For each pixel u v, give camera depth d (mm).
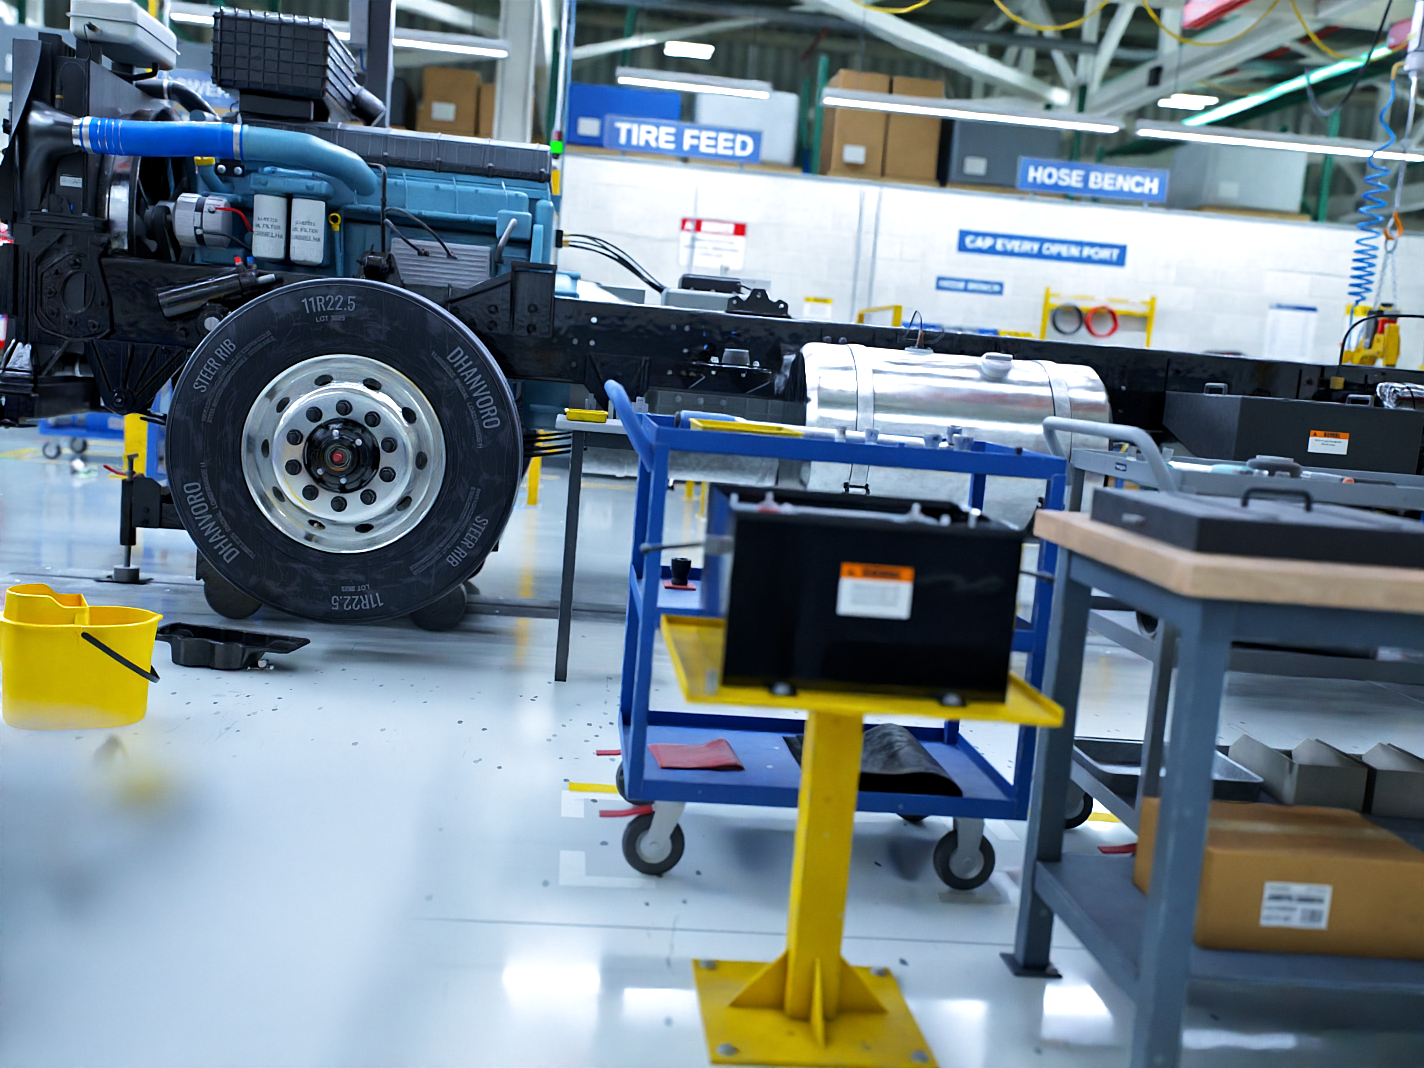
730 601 1937
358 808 311
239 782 322
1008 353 5077
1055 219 12128
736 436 2614
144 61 5046
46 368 4762
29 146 4609
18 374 4693
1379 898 2121
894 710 1902
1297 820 2285
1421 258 12470
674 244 11856
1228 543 1944
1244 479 2658
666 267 11874
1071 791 3255
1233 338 12411
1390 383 5015
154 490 4682
